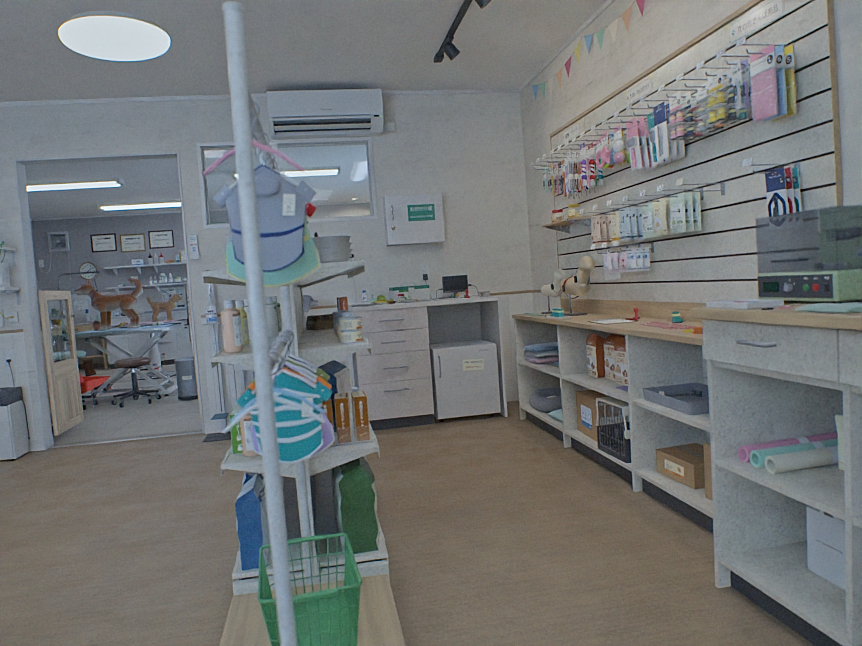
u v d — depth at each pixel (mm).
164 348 9669
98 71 3821
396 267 4764
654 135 2831
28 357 4333
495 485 2981
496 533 2416
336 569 1820
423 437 4012
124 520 2837
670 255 2949
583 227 3880
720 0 2465
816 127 2025
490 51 4009
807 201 2092
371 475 2052
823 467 1693
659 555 2123
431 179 4780
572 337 3513
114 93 4250
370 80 4414
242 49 927
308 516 1878
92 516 2918
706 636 1632
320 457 1972
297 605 1755
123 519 2852
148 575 2244
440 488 2995
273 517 963
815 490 1531
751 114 2323
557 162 3917
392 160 4720
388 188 4725
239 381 4596
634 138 2934
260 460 1940
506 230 4903
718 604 1783
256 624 1671
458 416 4369
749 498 1876
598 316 3536
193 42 3510
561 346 3504
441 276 4829
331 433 1612
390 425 4322
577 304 4063
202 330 4533
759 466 1730
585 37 3654
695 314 1804
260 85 4339
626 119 3245
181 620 1910
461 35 3710
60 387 4632
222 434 4477
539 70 4397
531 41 3882
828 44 1944
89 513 2963
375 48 3819
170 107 4422
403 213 4604
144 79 4031
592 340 3373
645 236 2999
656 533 2302
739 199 2433
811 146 2053
